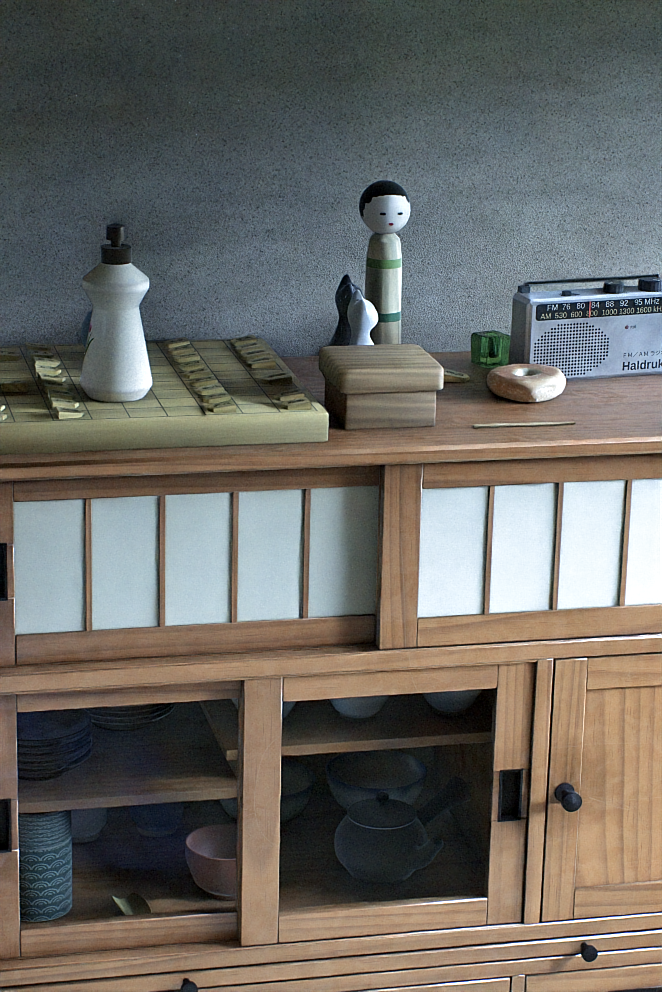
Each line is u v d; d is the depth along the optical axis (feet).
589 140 9.362
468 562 8.303
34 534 7.986
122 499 8.020
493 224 9.371
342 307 8.798
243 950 8.511
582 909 8.774
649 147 9.425
